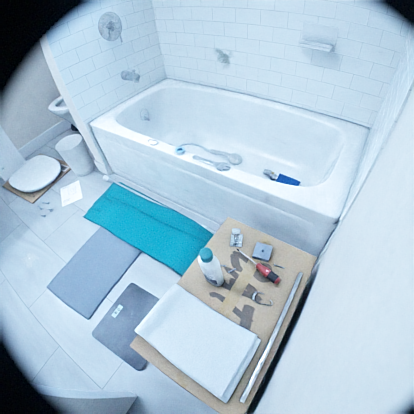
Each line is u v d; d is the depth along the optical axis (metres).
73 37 1.018
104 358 0.917
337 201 0.891
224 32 1.251
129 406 0.787
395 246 0.217
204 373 0.615
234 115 1.555
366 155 0.863
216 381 0.602
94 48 1.152
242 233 0.933
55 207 1.466
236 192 1.045
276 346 0.676
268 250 0.861
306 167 1.464
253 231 0.938
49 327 0.988
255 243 0.902
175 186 1.300
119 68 1.347
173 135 1.784
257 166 1.544
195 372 0.617
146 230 1.310
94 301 1.058
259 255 0.849
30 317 1.012
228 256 0.869
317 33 1.021
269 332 0.702
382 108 0.944
